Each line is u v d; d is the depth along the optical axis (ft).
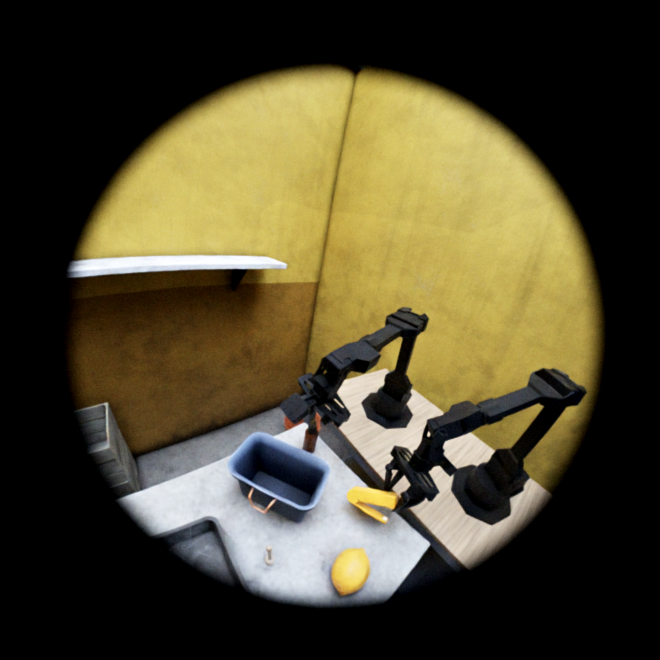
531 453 2.663
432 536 1.575
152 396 3.862
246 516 1.496
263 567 1.195
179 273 3.407
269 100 2.967
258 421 5.828
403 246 3.748
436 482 2.048
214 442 4.927
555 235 2.146
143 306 3.208
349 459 4.726
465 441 2.622
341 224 4.678
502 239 2.626
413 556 1.381
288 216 4.268
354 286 4.720
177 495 1.487
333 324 5.390
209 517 1.297
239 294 4.317
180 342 3.886
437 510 1.768
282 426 5.844
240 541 1.318
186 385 4.297
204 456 4.531
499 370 2.936
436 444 1.371
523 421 2.737
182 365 4.081
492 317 2.914
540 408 2.555
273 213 4.042
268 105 3.004
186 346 3.996
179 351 3.936
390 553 1.397
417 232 3.512
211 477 1.714
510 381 2.836
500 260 2.702
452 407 1.533
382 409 2.781
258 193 3.683
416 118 3.017
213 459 4.526
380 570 1.278
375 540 1.484
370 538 1.495
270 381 5.873
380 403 2.787
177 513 1.364
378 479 2.099
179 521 1.317
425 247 3.466
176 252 3.238
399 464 1.567
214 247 3.618
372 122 3.605
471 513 1.716
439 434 1.362
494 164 2.445
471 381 3.267
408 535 1.536
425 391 3.895
